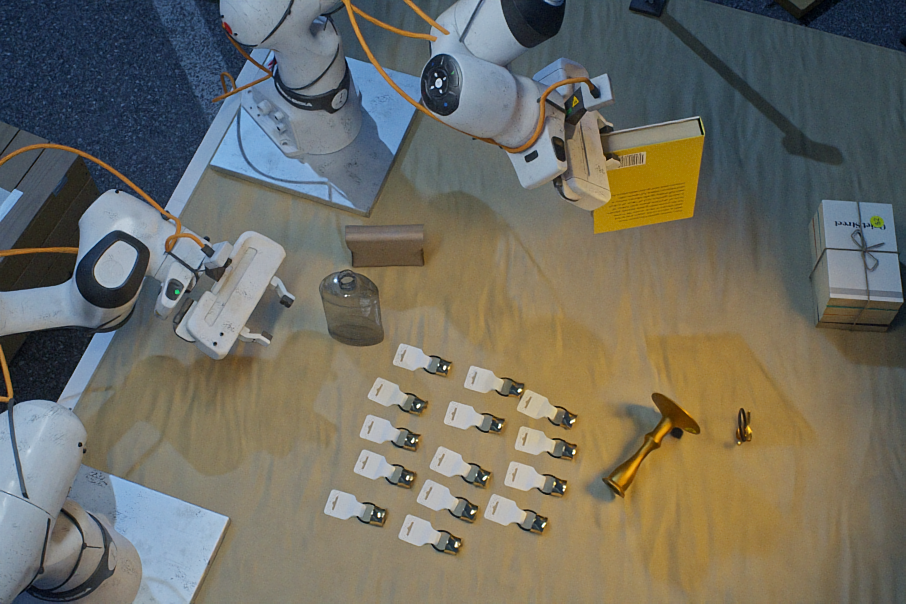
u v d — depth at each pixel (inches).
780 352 71.36
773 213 76.12
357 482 67.63
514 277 74.00
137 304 73.29
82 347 107.00
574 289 73.56
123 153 117.25
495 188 77.21
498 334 72.10
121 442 68.91
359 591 64.63
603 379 70.60
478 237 75.43
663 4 84.12
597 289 73.54
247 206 76.69
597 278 73.92
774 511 66.61
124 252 63.30
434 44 54.44
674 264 74.36
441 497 67.13
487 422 69.33
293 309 73.04
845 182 77.22
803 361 71.06
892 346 71.49
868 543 65.68
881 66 81.81
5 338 102.82
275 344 71.89
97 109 119.89
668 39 83.11
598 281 73.82
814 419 69.26
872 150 78.42
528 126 54.55
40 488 51.65
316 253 74.95
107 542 59.85
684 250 74.84
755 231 75.48
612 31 83.50
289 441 68.86
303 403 70.01
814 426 69.05
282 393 70.33
